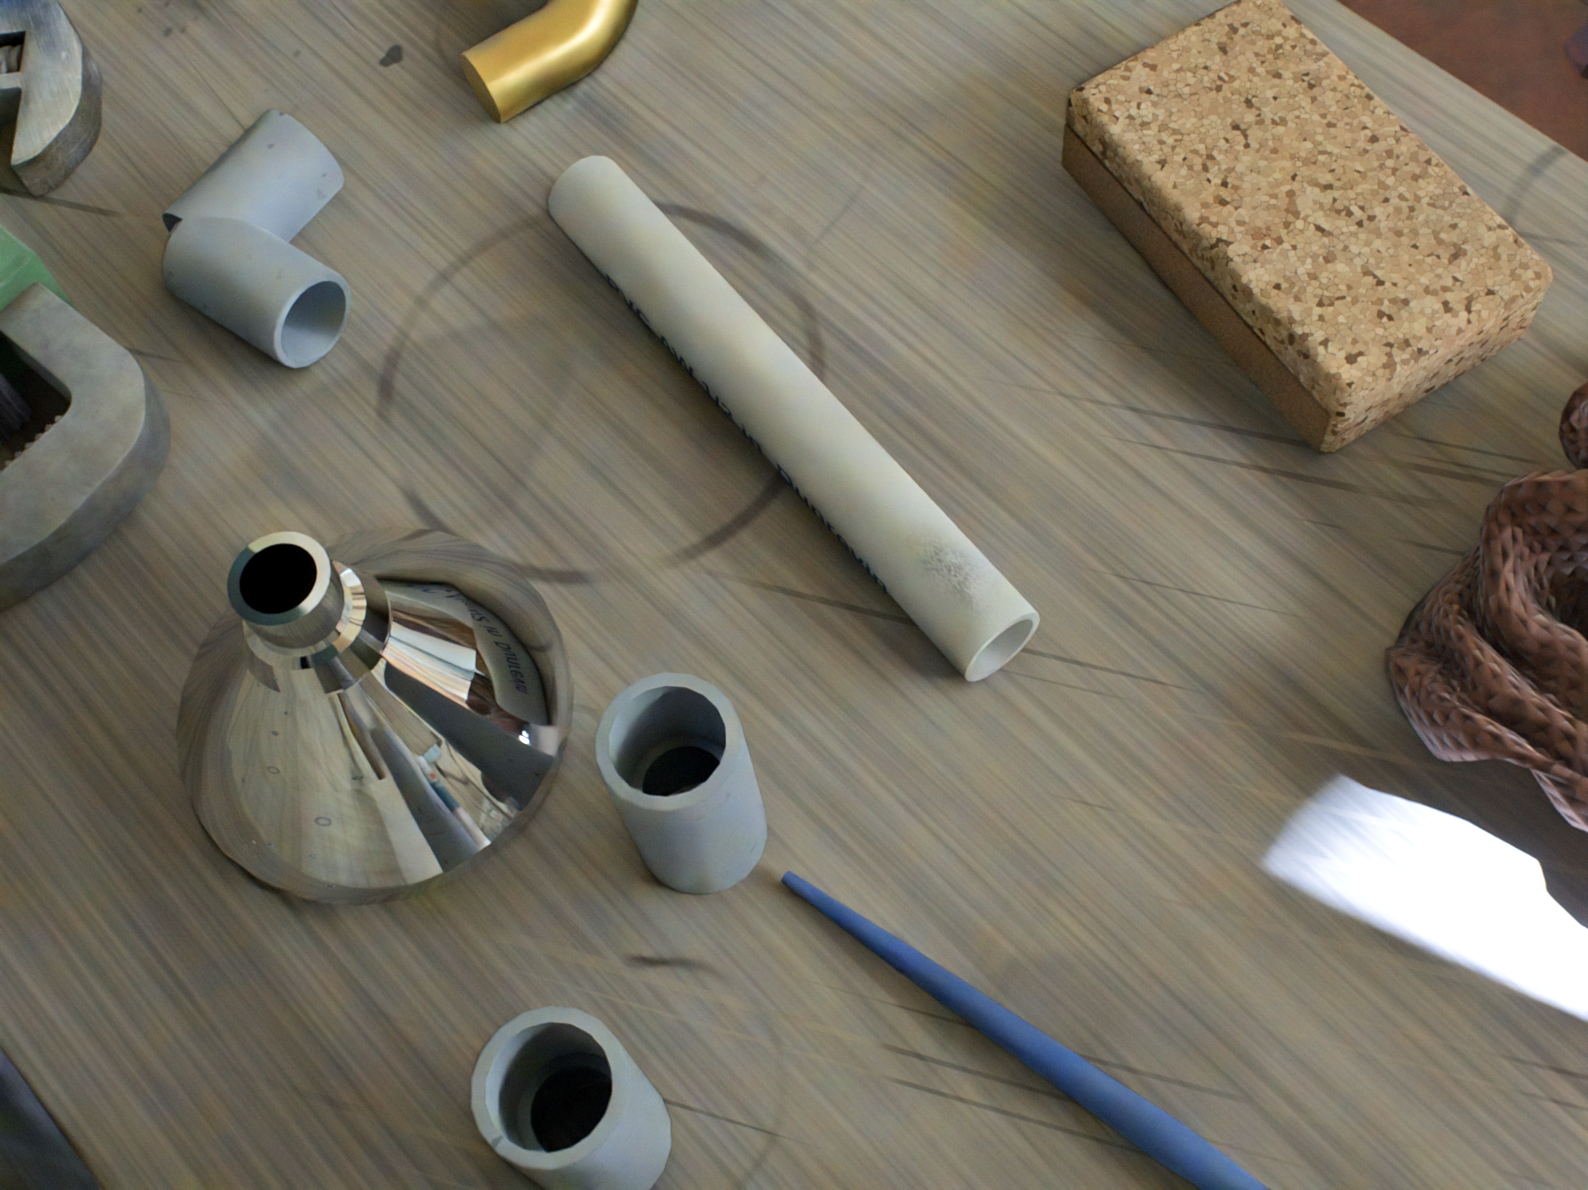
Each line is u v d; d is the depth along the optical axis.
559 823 0.410
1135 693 0.412
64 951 0.406
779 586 0.431
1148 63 0.453
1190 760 0.404
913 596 0.408
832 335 0.461
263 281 0.449
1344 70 0.447
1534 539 0.393
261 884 0.409
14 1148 0.432
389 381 0.466
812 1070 0.381
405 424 0.460
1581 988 0.375
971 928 0.391
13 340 0.453
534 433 0.455
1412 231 0.425
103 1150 0.386
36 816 0.421
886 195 0.478
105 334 0.452
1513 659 0.388
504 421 0.458
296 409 0.464
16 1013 0.401
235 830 0.400
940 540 0.409
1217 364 0.447
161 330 0.479
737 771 0.356
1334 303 0.418
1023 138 0.483
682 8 0.513
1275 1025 0.377
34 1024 0.399
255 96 0.512
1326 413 0.418
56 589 0.447
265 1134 0.385
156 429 0.445
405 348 0.470
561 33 0.485
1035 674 0.416
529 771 0.404
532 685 0.407
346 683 0.374
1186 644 0.416
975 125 0.486
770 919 0.396
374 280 0.480
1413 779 0.397
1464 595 0.400
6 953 0.407
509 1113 0.346
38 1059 0.396
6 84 0.502
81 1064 0.395
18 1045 0.398
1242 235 0.428
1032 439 0.443
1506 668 0.383
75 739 0.429
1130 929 0.388
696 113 0.496
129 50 0.523
